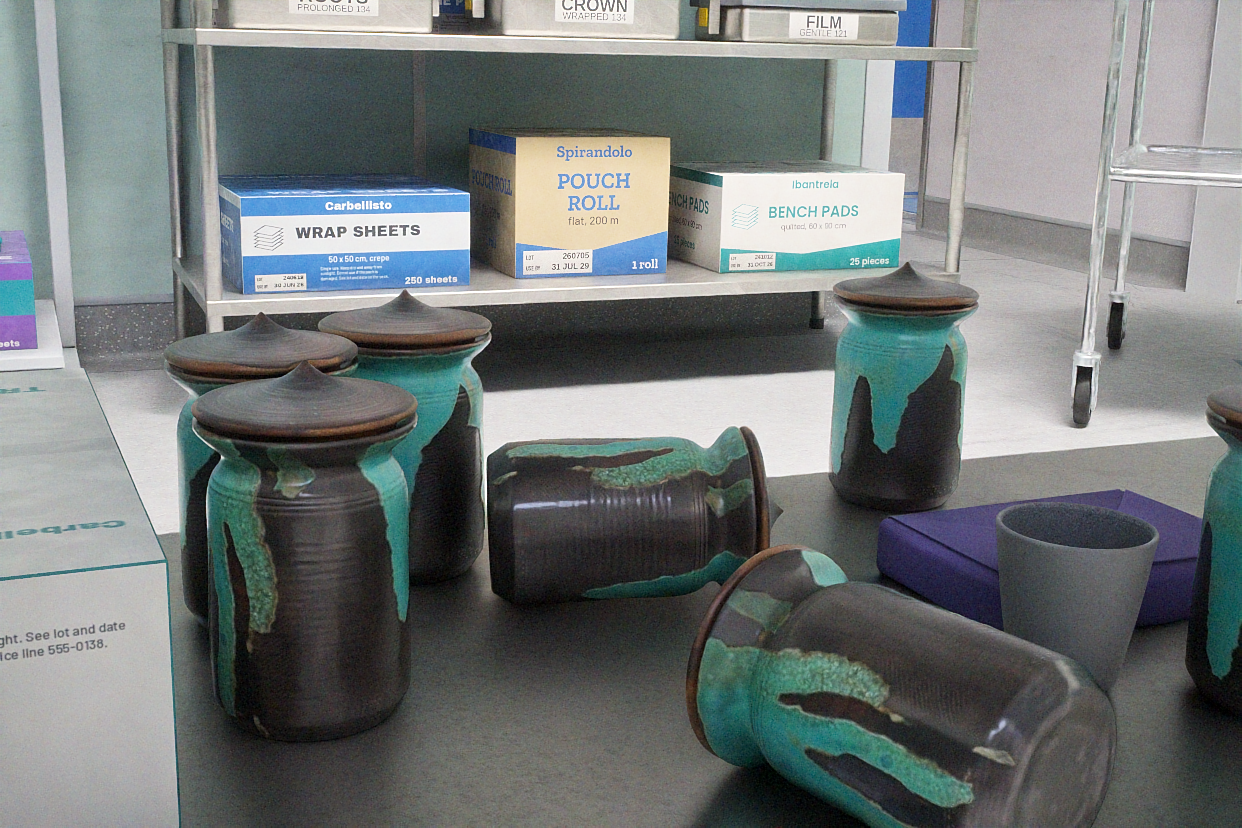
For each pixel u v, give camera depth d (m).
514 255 2.355
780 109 2.905
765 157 2.917
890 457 1.127
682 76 2.815
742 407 2.325
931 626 0.644
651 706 0.798
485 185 2.475
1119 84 2.117
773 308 2.997
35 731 0.556
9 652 0.546
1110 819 0.691
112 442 0.721
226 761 0.726
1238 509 0.777
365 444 0.711
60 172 2.381
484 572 0.993
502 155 2.378
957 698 0.605
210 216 2.070
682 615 0.927
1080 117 3.968
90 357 2.529
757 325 2.985
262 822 0.670
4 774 0.555
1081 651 0.802
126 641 0.562
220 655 0.744
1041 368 2.668
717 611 0.692
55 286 2.417
